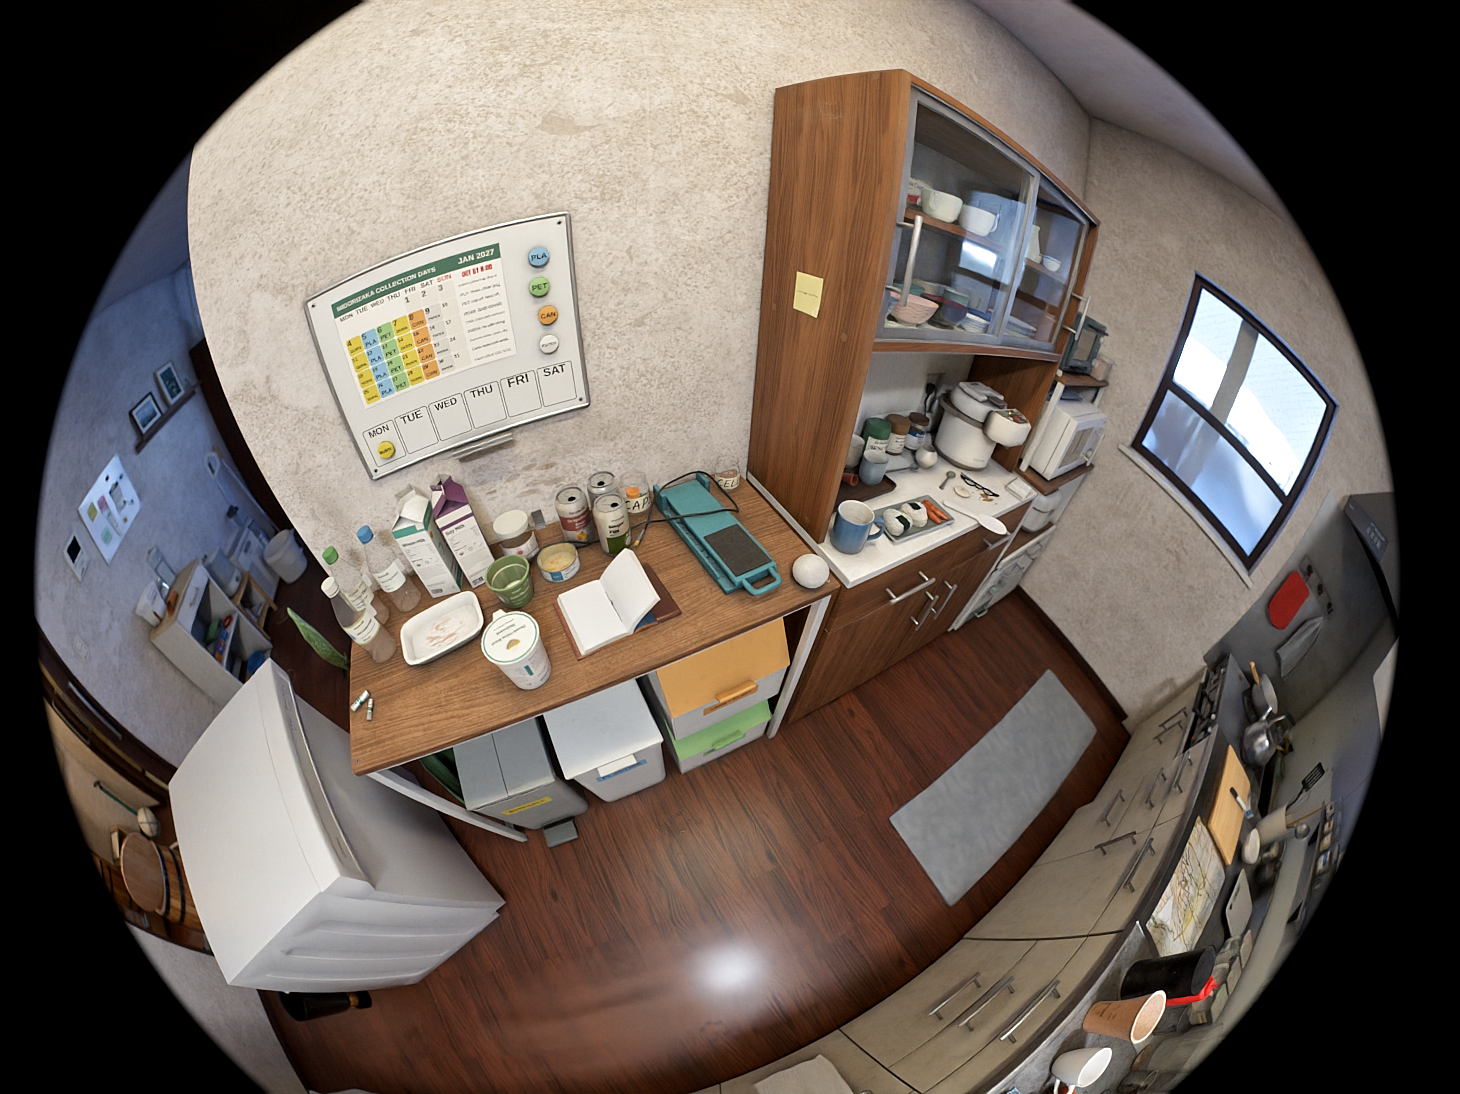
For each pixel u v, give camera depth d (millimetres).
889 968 916
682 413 896
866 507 879
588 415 793
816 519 895
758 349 841
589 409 785
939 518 979
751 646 1007
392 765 548
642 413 850
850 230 482
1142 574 1235
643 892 1116
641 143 428
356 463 587
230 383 315
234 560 1377
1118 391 1083
